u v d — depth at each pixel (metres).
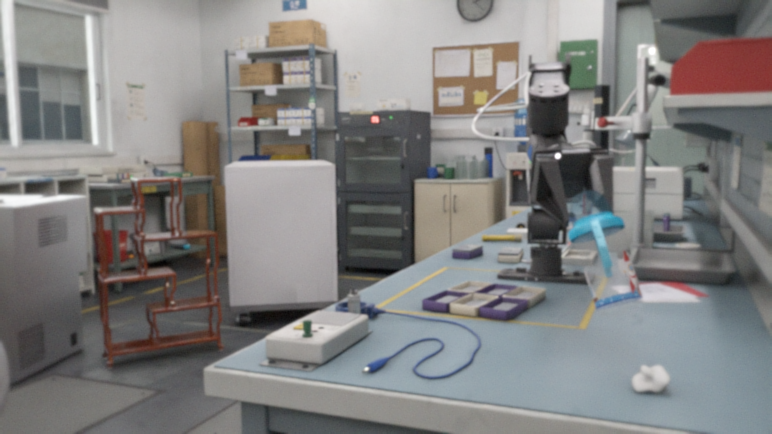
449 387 0.806
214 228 6.536
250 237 3.940
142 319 4.210
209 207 5.901
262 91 6.123
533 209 1.374
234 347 3.613
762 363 0.877
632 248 1.666
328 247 4.016
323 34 5.927
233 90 5.964
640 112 1.627
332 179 3.976
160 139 6.125
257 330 3.932
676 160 5.259
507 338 1.001
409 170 5.335
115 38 5.596
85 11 5.397
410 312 1.157
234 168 3.884
